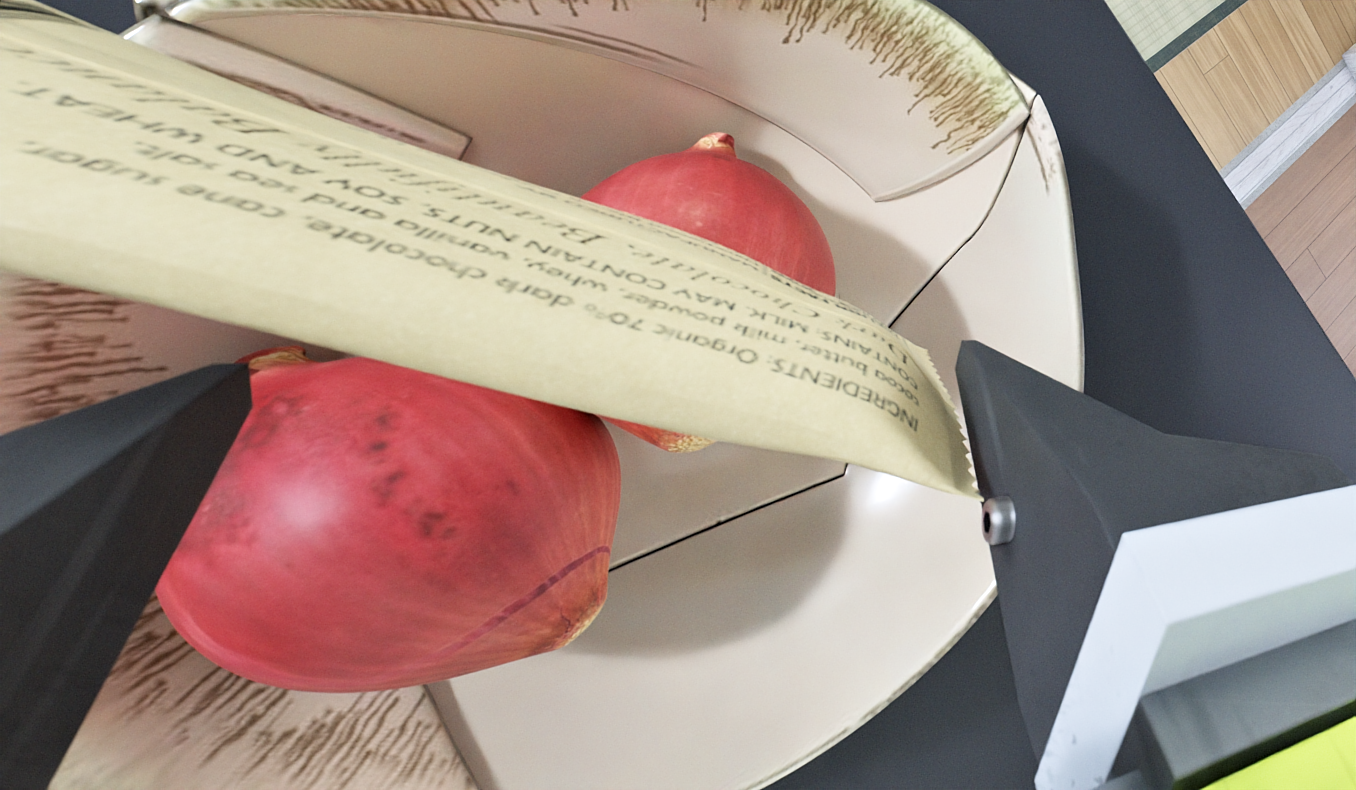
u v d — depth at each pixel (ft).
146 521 0.224
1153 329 1.138
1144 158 1.120
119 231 0.211
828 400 0.312
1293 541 0.277
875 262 0.882
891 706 0.935
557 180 0.721
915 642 0.765
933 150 0.828
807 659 0.754
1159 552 0.251
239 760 0.529
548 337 0.262
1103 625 0.260
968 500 0.849
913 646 0.763
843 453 0.313
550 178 0.717
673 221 0.609
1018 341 0.877
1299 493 0.316
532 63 0.663
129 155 0.225
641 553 0.759
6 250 0.202
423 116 0.630
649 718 0.687
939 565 0.816
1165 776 0.222
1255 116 4.902
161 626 0.522
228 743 0.528
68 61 0.246
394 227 0.255
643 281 0.305
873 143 0.820
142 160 0.225
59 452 0.207
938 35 0.748
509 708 0.648
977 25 0.971
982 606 0.782
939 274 0.891
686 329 0.295
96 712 0.486
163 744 0.505
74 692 0.203
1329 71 5.274
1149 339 1.134
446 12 0.582
